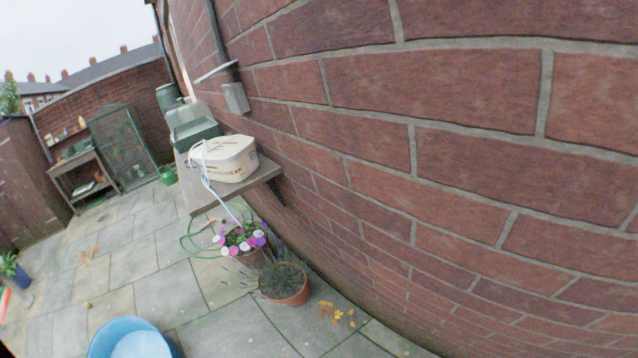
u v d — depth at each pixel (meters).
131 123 2.294
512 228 0.148
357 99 0.243
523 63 0.107
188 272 1.118
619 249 0.053
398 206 0.267
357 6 0.187
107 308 0.614
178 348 0.511
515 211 0.143
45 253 0.851
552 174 0.111
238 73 0.503
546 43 0.090
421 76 0.173
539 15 0.085
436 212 0.220
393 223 0.291
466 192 0.180
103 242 1.316
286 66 0.324
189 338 0.606
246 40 0.395
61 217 1.419
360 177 0.304
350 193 0.345
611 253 0.059
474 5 0.115
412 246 0.280
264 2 0.295
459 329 0.272
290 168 0.503
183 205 1.954
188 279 1.056
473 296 0.214
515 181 0.138
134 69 2.549
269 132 0.503
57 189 1.617
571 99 0.088
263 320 0.790
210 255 1.290
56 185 1.497
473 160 0.164
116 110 2.131
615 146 0.066
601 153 0.076
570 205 0.100
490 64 0.126
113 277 0.926
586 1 0.057
